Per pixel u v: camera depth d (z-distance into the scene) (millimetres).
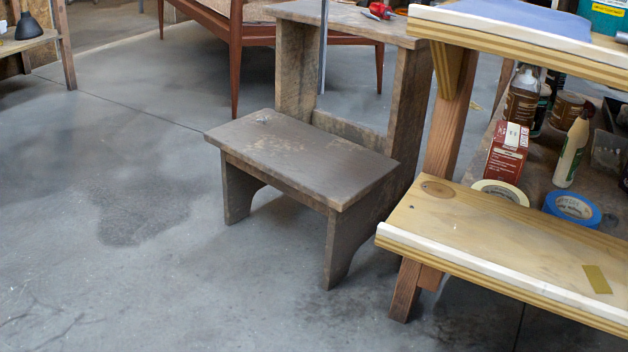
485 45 368
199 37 2642
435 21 385
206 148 1420
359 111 1700
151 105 1719
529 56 348
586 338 758
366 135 1059
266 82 1953
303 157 873
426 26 391
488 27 359
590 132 1102
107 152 1387
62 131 1518
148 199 1169
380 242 534
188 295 881
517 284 448
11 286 862
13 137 1476
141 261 962
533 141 1034
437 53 466
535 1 2722
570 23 420
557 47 331
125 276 918
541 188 845
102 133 1504
